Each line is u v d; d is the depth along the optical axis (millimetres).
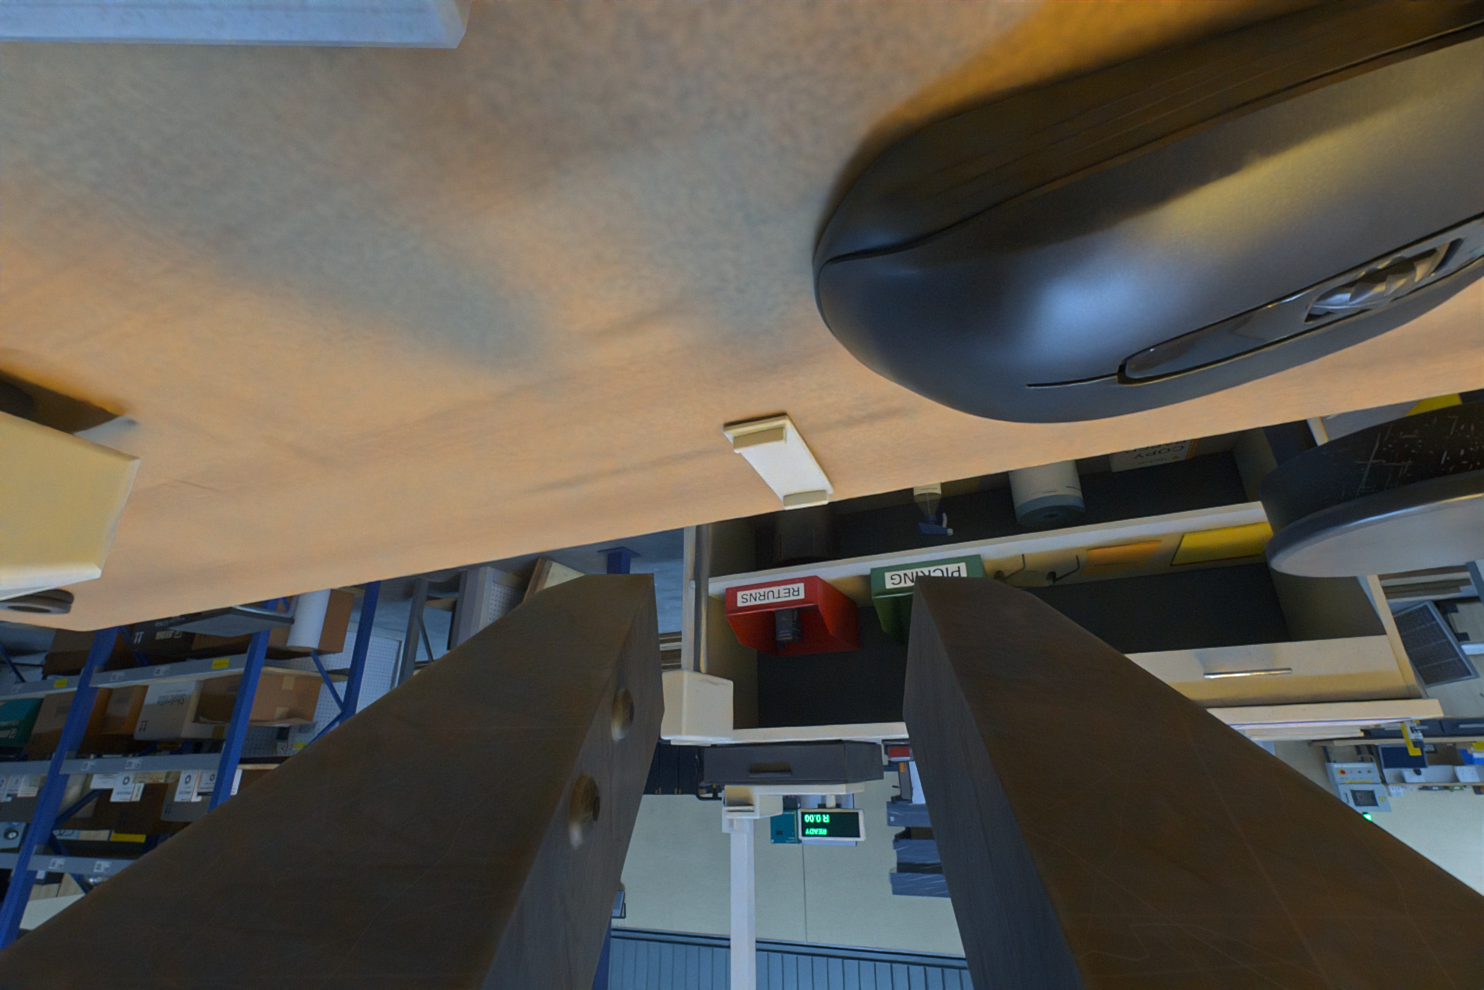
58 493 139
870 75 83
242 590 305
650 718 93
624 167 95
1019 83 84
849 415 164
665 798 9078
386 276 115
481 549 256
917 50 80
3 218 101
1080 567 1871
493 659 75
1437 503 690
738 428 164
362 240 107
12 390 143
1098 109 78
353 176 95
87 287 116
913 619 95
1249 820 53
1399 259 81
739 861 2121
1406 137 68
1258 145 69
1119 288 82
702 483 201
